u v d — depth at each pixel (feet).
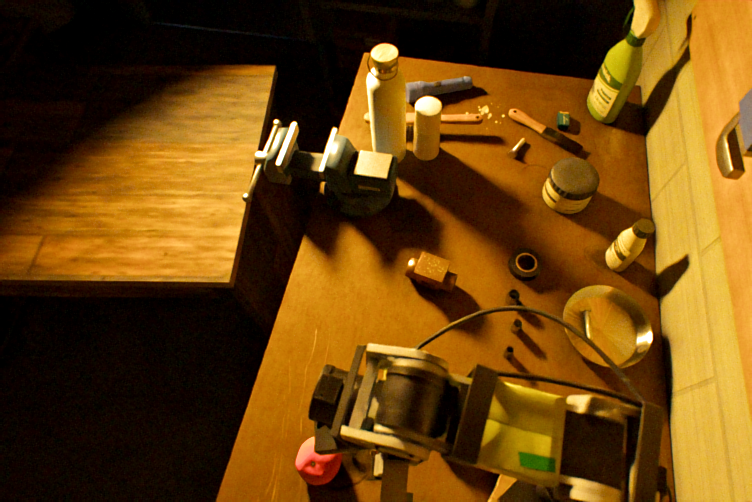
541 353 2.651
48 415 5.281
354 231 3.047
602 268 2.907
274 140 2.943
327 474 2.239
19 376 5.495
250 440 2.439
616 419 1.168
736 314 1.967
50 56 6.162
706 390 2.199
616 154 3.343
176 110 4.115
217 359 5.577
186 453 5.081
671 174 2.913
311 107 7.553
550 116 3.523
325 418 1.450
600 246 2.982
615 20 4.675
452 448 1.167
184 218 3.570
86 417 5.268
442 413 1.291
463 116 3.355
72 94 4.218
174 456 5.067
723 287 2.194
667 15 3.376
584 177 2.955
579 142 3.398
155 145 3.923
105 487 4.927
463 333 2.710
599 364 2.481
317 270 2.912
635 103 3.582
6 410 5.310
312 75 7.910
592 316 2.714
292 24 8.063
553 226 3.056
